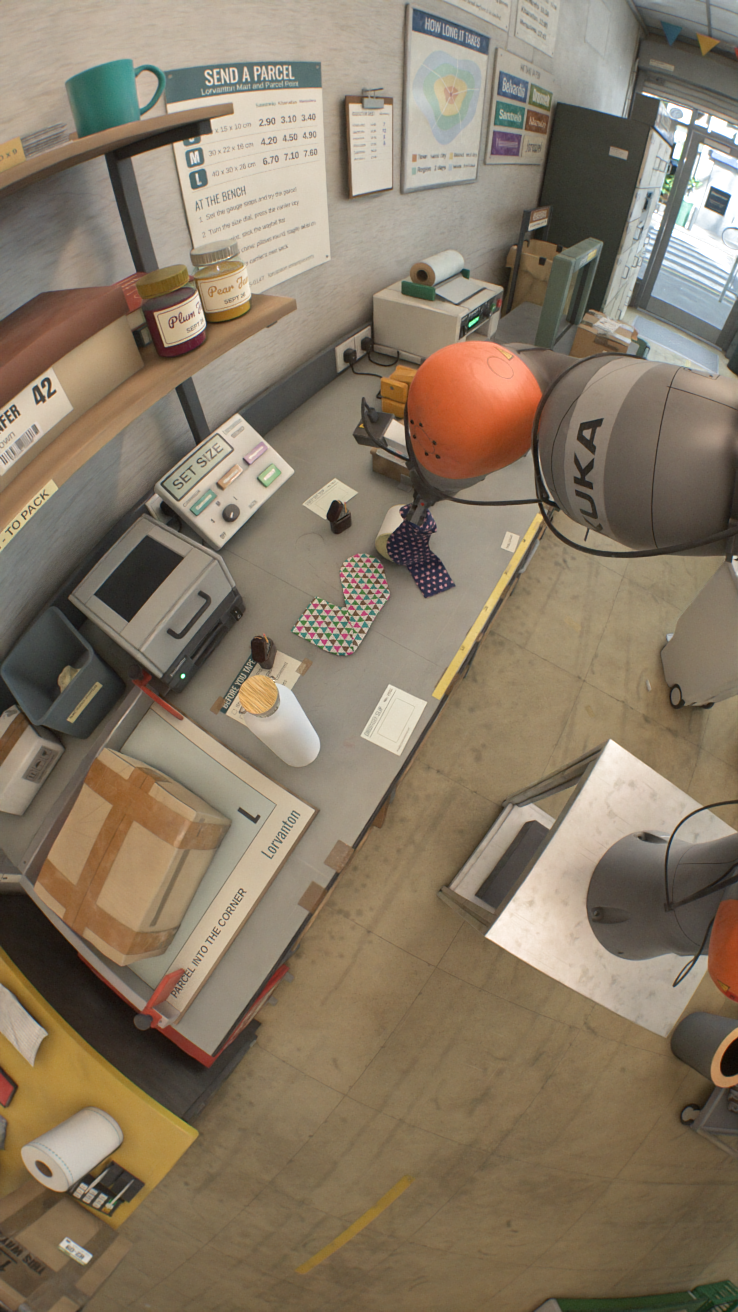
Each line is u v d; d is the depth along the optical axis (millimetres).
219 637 790
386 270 1123
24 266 359
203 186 502
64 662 764
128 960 464
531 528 961
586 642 1813
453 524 959
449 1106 1038
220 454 784
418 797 1538
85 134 190
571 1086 1054
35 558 684
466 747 1619
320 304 999
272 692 514
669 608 1902
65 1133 353
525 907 663
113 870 498
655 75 1241
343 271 981
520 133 1069
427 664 818
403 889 1400
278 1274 544
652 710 1687
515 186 1359
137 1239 526
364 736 758
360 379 1203
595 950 625
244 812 685
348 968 1274
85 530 771
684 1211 627
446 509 978
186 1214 681
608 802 740
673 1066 1045
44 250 368
